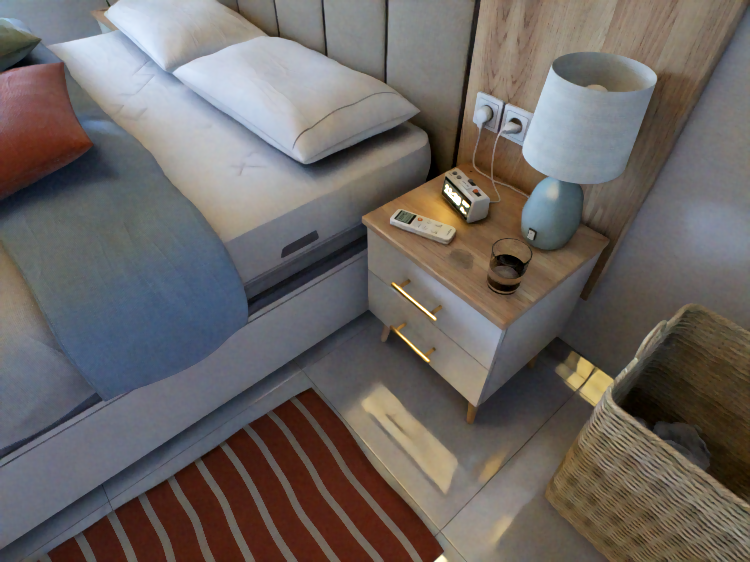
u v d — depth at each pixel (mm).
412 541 1105
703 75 786
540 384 1413
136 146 1032
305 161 1077
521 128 1120
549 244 1022
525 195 1183
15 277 833
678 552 865
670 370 1079
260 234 1054
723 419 1031
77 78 1553
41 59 1377
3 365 749
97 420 1046
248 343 1249
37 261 820
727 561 773
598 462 918
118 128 1131
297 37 1661
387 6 1272
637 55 849
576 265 1010
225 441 1280
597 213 1071
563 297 1111
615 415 809
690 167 913
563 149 827
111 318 798
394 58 1335
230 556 1086
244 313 994
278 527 1130
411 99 1360
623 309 1200
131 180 952
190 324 895
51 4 2640
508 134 1146
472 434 1303
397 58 1324
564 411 1351
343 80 1207
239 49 1376
